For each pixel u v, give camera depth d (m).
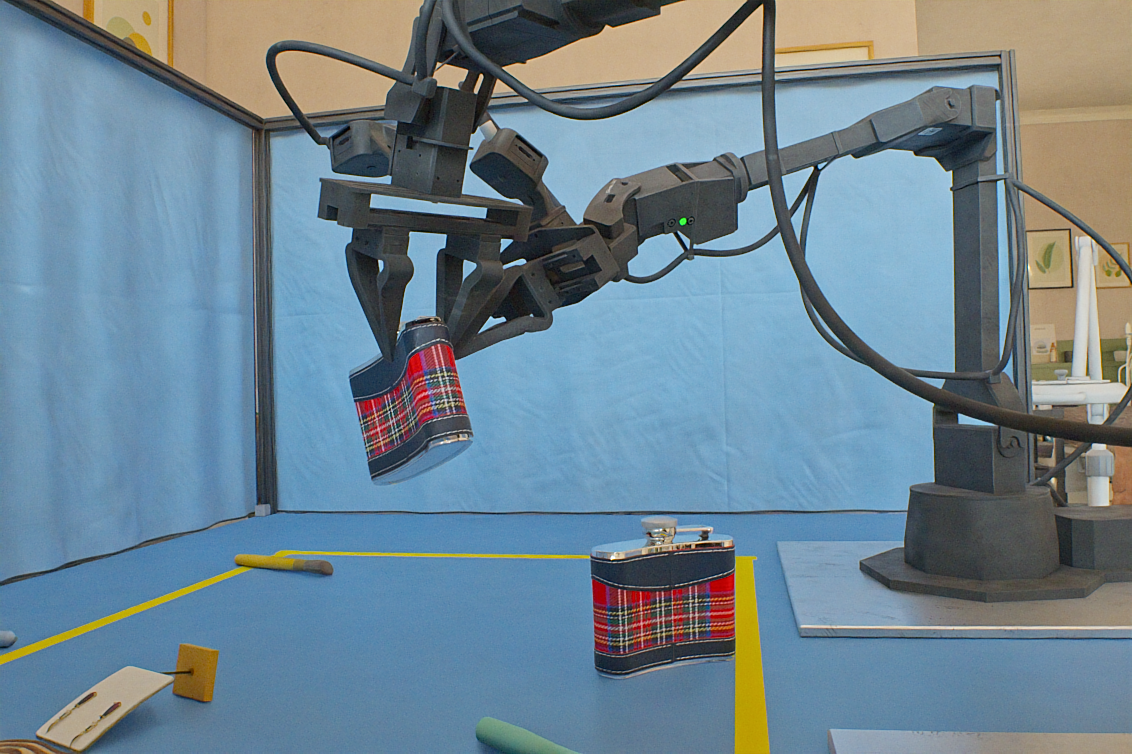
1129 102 5.376
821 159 0.752
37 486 0.957
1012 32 4.262
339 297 1.426
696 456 1.308
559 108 0.480
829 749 0.444
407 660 0.626
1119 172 5.498
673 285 1.321
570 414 1.342
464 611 0.764
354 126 0.596
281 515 1.408
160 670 0.609
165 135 1.218
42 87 0.979
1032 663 0.567
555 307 0.647
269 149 1.442
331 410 1.426
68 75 1.027
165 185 1.217
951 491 0.778
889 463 1.252
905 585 0.744
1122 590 0.709
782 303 1.292
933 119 0.738
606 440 1.337
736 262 1.299
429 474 1.384
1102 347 5.503
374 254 0.540
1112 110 5.474
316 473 1.429
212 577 0.929
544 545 1.080
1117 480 3.254
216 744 0.476
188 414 1.244
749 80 1.269
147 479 1.169
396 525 1.274
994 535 0.733
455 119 0.549
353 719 0.512
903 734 0.441
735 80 1.273
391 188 0.549
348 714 0.520
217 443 1.335
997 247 0.783
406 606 0.787
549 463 1.354
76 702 0.502
